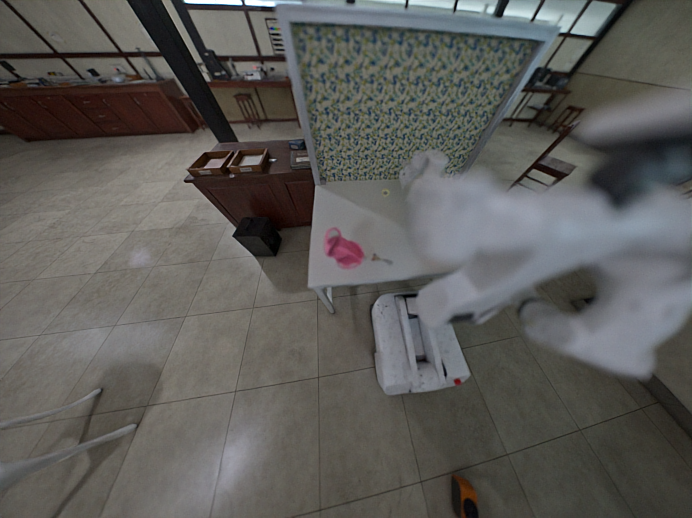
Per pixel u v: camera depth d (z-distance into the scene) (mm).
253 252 1544
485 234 226
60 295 1307
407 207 992
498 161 3111
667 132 143
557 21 5116
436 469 838
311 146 881
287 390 1017
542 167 2005
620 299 278
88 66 2823
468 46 640
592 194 205
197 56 2961
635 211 201
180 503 741
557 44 3533
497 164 3029
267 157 1340
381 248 798
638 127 159
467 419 959
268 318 1272
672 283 240
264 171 1213
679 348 938
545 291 1484
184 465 812
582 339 302
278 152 1410
